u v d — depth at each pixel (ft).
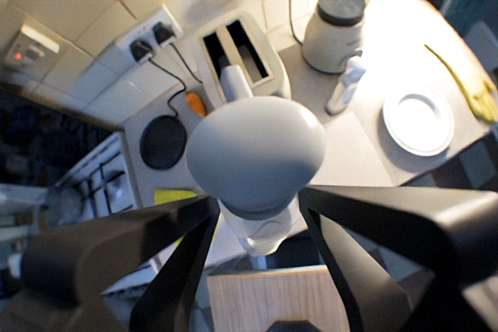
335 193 0.171
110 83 1.506
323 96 1.506
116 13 0.998
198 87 1.837
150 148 1.833
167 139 1.789
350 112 1.430
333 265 0.187
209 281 1.626
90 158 2.172
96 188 2.230
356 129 1.403
